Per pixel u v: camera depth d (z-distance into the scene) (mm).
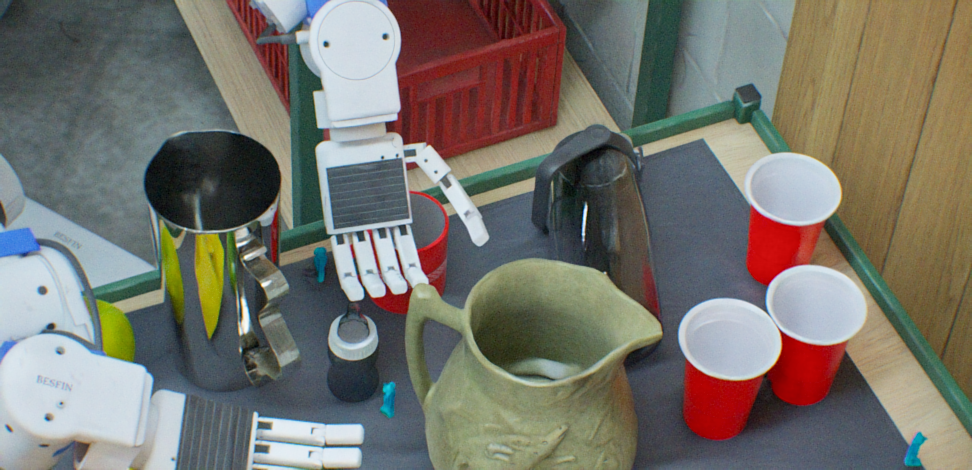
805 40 2640
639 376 2158
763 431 2121
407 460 2079
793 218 2249
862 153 2586
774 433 2120
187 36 3733
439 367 2154
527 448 1936
